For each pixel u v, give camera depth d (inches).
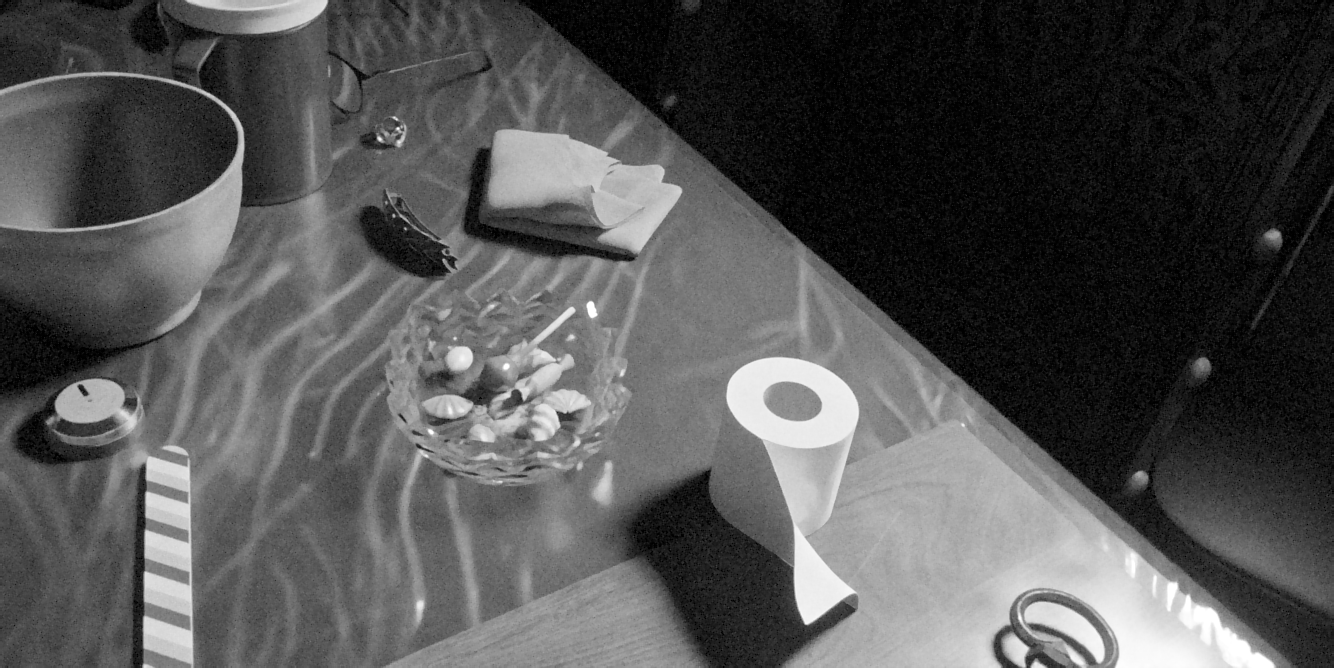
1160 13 36.29
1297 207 76.25
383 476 27.28
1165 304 38.04
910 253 45.94
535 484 27.56
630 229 34.14
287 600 24.58
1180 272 37.43
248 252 32.62
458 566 25.65
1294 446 49.84
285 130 33.15
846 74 46.86
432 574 25.42
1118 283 39.15
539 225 34.11
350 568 25.32
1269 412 51.63
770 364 27.17
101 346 29.10
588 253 34.12
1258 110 34.62
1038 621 26.07
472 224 34.56
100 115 30.84
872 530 27.50
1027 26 39.94
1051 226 40.69
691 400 30.12
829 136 48.22
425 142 37.42
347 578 25.13
